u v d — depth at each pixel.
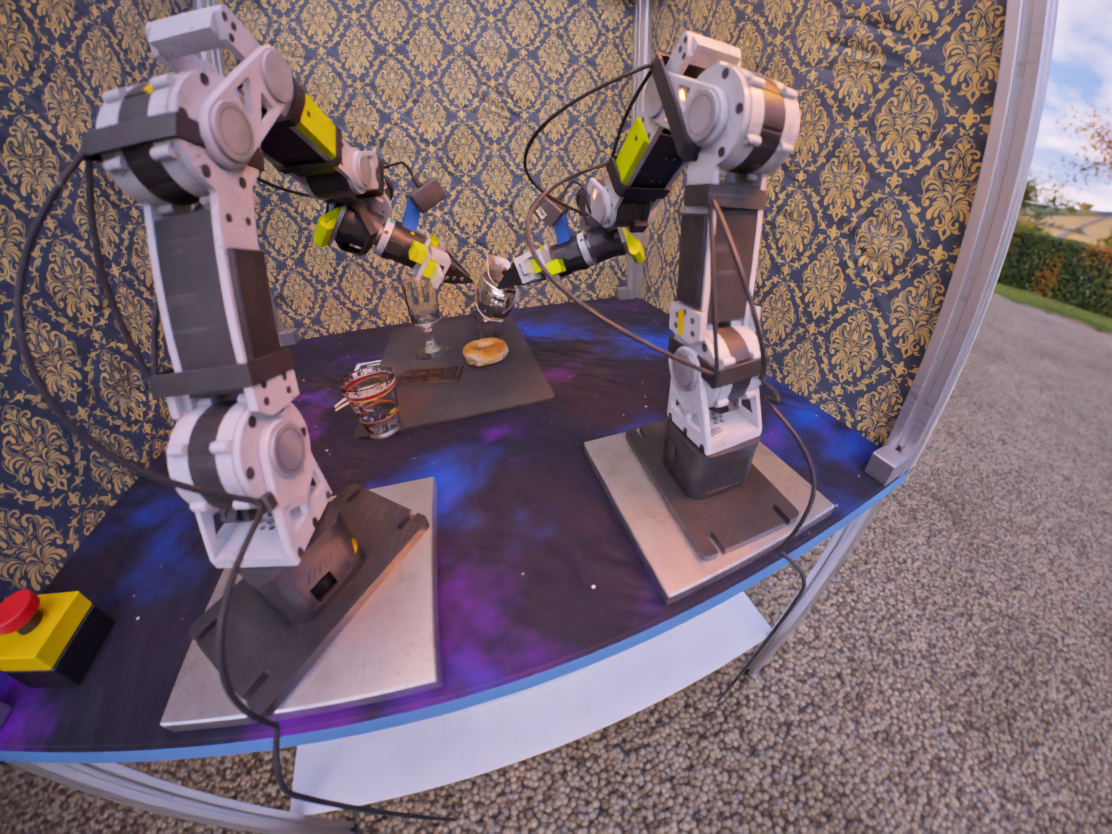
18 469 0.157
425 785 0.420
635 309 1.044
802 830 0.451
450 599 0.271
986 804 0.388
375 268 0.825
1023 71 0.203
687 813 0.510
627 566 0.314
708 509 0.346
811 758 0.583
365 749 0.451
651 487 0.387
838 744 0.599
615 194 0.428
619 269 1.123
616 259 1.104
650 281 1.079
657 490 0.383
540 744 0.513
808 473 0.426
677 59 0.263
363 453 0.435
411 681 0.193
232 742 0.132
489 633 0.248
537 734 0.529
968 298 0.304
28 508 0.159
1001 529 1.105
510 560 0.314
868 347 0.468
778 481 0.392
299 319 0.785
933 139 0.323
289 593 0.192
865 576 1.029
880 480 0.399
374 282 0.838
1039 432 1.690
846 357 0.507
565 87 0.823
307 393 0.565
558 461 0.448
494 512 0.367
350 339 0.806
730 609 0.782
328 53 0.572
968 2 0.234
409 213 0.457
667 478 0.387
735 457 0.344
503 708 0.568
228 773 0.415
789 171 0.538
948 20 0.260
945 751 0.520
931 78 0.302
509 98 0.784
